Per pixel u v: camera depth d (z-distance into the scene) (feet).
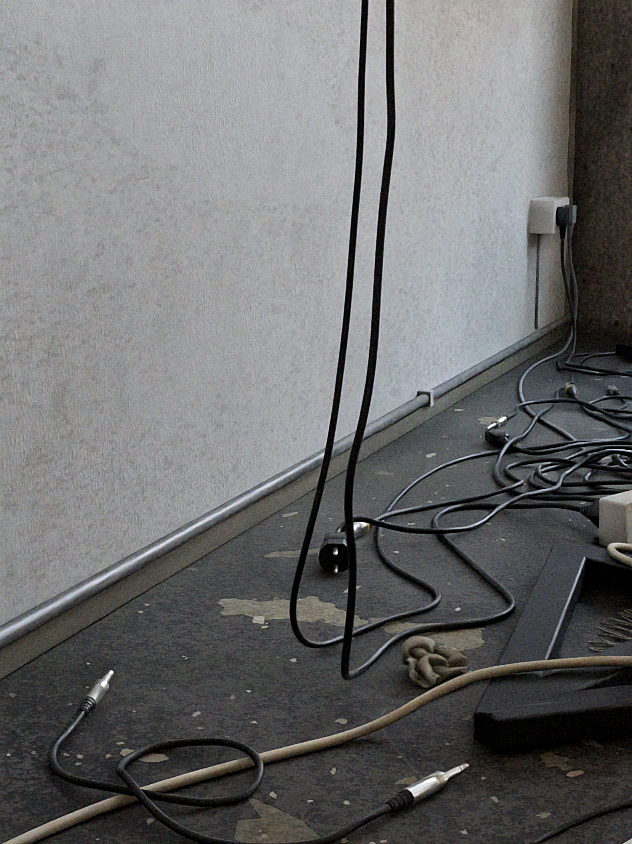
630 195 10.348
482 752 3.690
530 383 8.764
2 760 3.652
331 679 4.176
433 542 5.513
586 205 10.483
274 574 5.137
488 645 4.438
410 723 3.870
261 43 5.551
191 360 5.210
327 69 6.173
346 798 3.444
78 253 4.457
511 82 8.876
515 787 3.495
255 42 5.501
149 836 3.264
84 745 3.740
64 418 4.454
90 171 4.485
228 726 3.856
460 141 7.996
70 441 4.495
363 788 3.495
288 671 4.238
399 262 7.206
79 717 3.845
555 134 10.015
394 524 5.510
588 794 3.455
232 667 4.271
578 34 10.273
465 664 4.195
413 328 7.482
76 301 4.467
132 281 4.777
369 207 6.761
